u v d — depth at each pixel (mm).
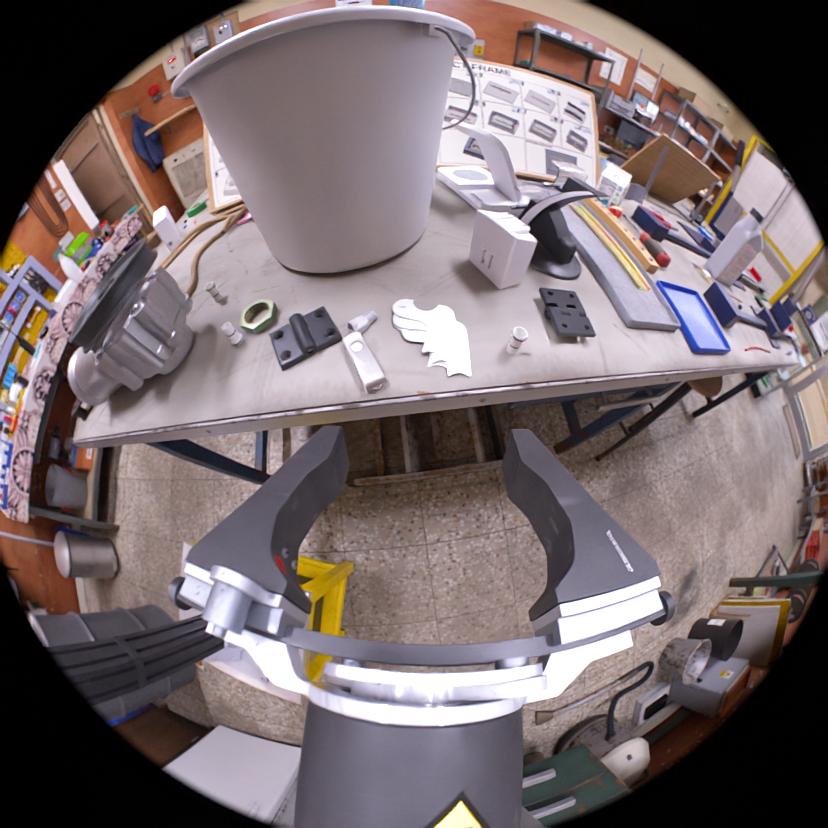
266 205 191
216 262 323
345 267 279
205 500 939
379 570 874
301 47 53
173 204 1664
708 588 700
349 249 255
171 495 931
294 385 236
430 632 779
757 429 1068
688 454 1022
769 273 448
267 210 197
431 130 168
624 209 452
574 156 396
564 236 276
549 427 1088
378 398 232
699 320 293
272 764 301
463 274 294
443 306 265
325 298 278
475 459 1037
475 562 886
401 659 53
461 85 295
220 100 75
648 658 611
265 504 86
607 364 250
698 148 1056
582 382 242
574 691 610
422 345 253
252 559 68
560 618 55
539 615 66
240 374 241
